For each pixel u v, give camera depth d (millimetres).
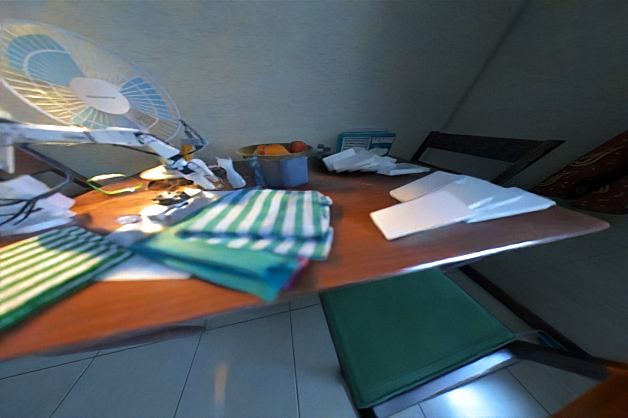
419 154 727
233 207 269
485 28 516
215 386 495
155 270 191
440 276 432
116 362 546
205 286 172
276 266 174
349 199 354
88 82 306
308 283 174
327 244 220
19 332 136
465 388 487
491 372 517
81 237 232
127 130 250
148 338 410
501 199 238
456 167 784
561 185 408
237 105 544
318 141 716
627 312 434
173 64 438
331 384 497
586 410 171
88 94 314
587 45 410
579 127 445
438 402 464
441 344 301
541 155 394
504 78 564
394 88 604
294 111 596
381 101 633
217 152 661
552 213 296
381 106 649
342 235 245
